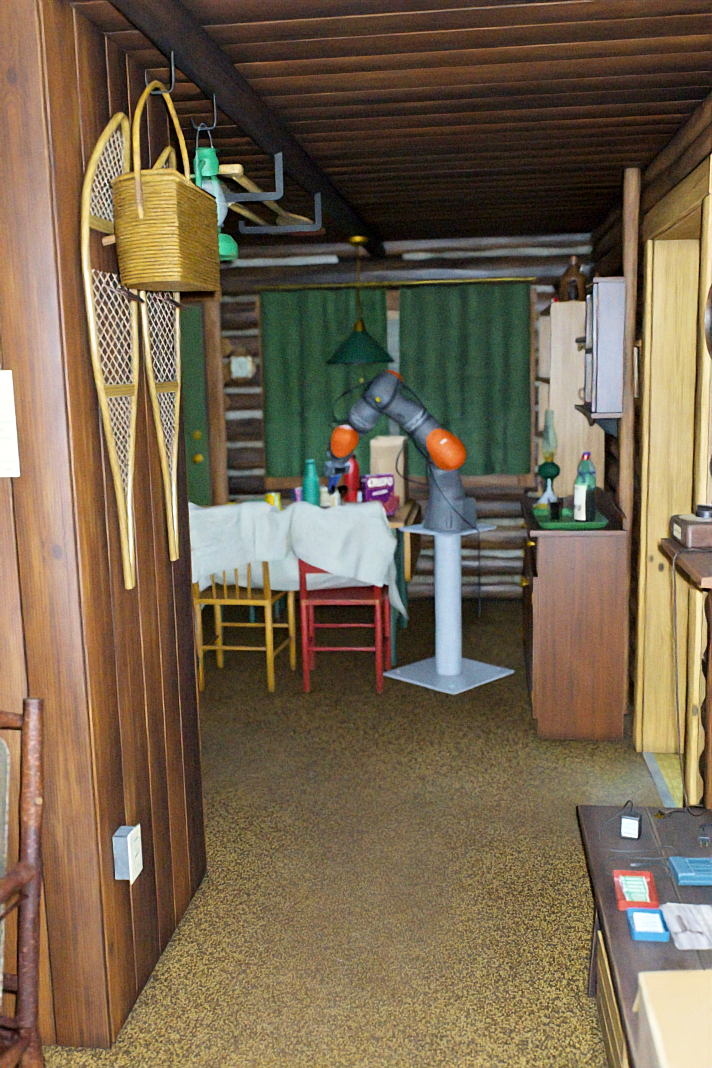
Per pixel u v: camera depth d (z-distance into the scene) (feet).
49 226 6.559
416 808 11.486
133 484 8.050
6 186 6.551
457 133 10.975
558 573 13.127
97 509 7.304
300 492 18.510
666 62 8.532
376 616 15.369
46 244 6.581
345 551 14.987
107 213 7.515
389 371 15.555
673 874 7.017
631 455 13.789
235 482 21.543
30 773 6.290
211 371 21.064
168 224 6.570
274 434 20.732
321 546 15.028
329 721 14.373
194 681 9.733
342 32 7.566
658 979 5.026
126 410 7.898
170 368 8.881
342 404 20.642
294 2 6.925
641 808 8.125
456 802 11.618
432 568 21.318
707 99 9.470
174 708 9.097
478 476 20.748
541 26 7.544
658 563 12.549
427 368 20.048
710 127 9.315
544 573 13.150
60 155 6.678
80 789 7.201
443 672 16.244
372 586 16.238
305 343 20.327
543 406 20.032
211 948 8.805
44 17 6.444
